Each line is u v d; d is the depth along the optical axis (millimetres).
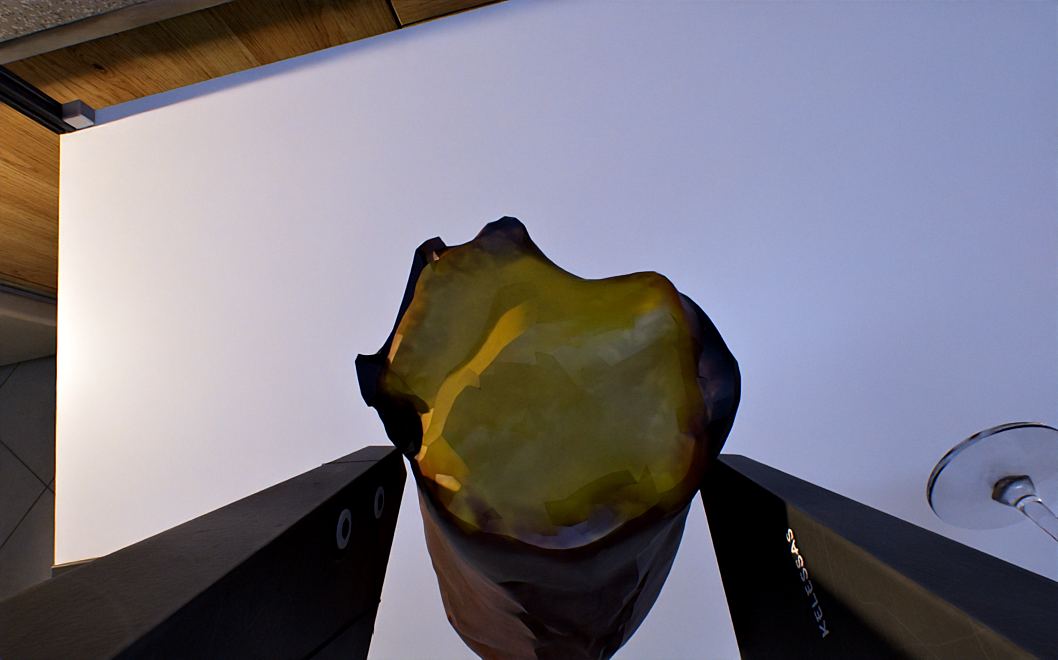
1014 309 386
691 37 464
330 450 435
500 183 461
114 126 530
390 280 457
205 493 442
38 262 1028
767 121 440
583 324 89
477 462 86
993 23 430
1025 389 375
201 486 444
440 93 487
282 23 606
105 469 458
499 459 86
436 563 143
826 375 395
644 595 124
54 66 609
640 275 92
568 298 93
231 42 619
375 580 96
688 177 439
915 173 415
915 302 396
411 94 491
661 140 449
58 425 473
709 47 460
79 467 462
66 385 480
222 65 648
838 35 446
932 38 434
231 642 51
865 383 390
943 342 388
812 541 69
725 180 434
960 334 388
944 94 424
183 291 483
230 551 55
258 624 56
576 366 86
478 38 493
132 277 493
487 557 90
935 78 428
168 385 466
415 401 94
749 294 414
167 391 465
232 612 51
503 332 90
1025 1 430
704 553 382
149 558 53
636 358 86
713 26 463
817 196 422
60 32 531
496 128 472
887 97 430
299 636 65
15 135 701
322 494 76
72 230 512
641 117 455
